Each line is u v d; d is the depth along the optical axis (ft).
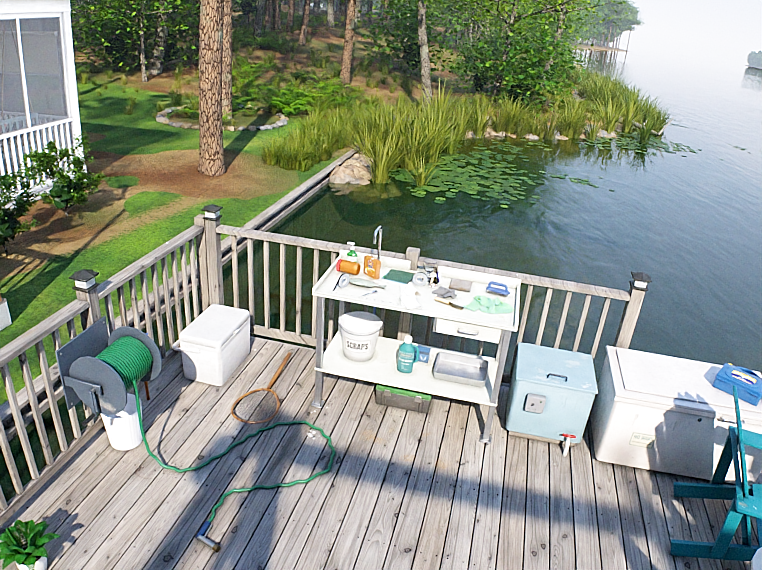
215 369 13.487
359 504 10.708
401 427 12.965
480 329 11.539
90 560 8.972
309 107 48.974
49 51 26.218
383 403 13.524
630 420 11.473
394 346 13.985
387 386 13.289
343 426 12.745
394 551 9.771
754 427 10.852
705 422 11.077
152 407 12.760
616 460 11.945
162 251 12.842
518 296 12.379
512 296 12.584
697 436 11.248
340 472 11.444
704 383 11.691
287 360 14.850
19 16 22.934
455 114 52.621
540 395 12.083
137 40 69.815
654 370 12.056
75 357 10.306
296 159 35.036
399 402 13.393
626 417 11.468
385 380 12.671
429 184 37.955
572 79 107.230
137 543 9.414
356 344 12.984
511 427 12.625
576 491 11.332
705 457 11.398
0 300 16.395
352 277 12.861
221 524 9.991
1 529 9.256
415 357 13.429
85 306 10.440
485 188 38.090
